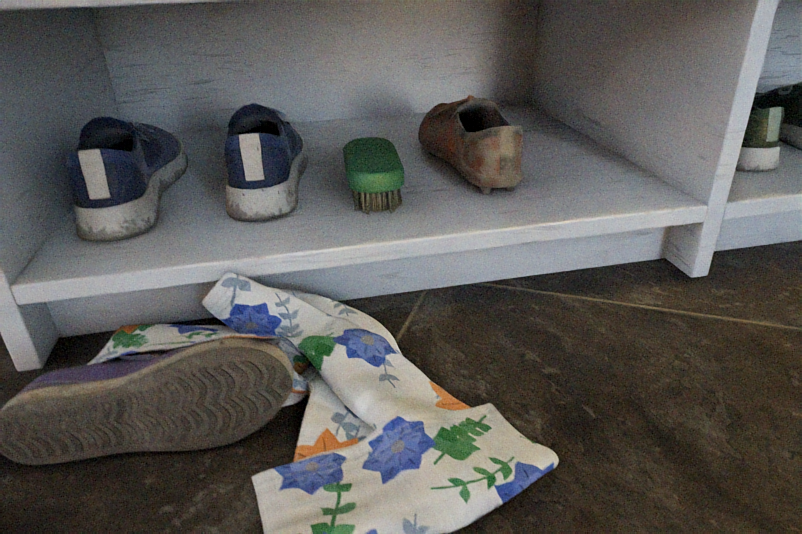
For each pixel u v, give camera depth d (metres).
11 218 0.461
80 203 0.499
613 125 0.692
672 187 0.590
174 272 0.467
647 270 0.604
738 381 0.449
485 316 0.536
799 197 0.567
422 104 0.879
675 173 0.590
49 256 0.487
